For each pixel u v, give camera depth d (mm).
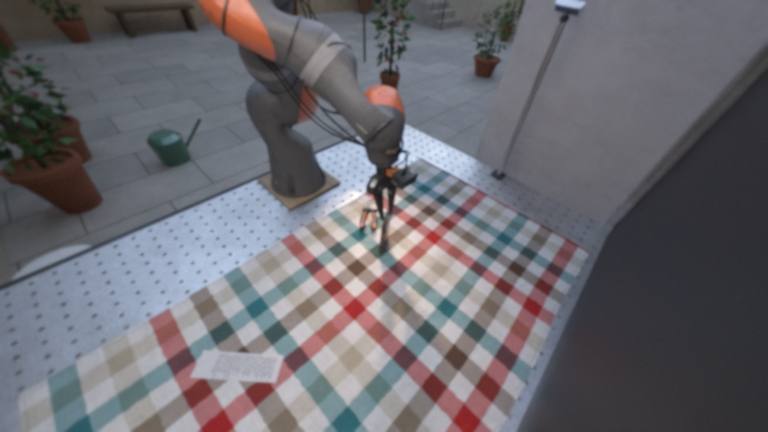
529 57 1173
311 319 804
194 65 4502
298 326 787
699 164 694
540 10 1069
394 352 756
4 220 2043
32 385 646
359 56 5494
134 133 2979
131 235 968
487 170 1418
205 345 733
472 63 5725
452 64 5575
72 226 2050
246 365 707
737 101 742
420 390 696
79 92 3549
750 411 220
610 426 360
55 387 646
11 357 682
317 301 844
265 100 886
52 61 4190
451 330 811
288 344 750
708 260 400
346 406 661
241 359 715
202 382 674
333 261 952
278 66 731
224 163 2723
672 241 549
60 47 4629
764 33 760
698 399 269
